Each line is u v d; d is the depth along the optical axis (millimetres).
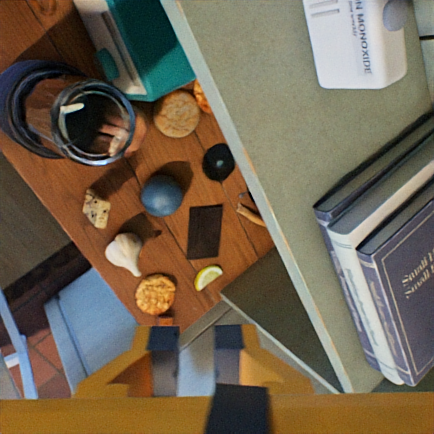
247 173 378
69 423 87
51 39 581
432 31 407
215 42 315
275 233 413
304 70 362
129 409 91
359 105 405
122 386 110
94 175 660
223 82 327
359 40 309
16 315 1461
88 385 110
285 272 805
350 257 385
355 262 386
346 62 330
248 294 802
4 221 1361
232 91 333
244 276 849
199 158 743
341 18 313
